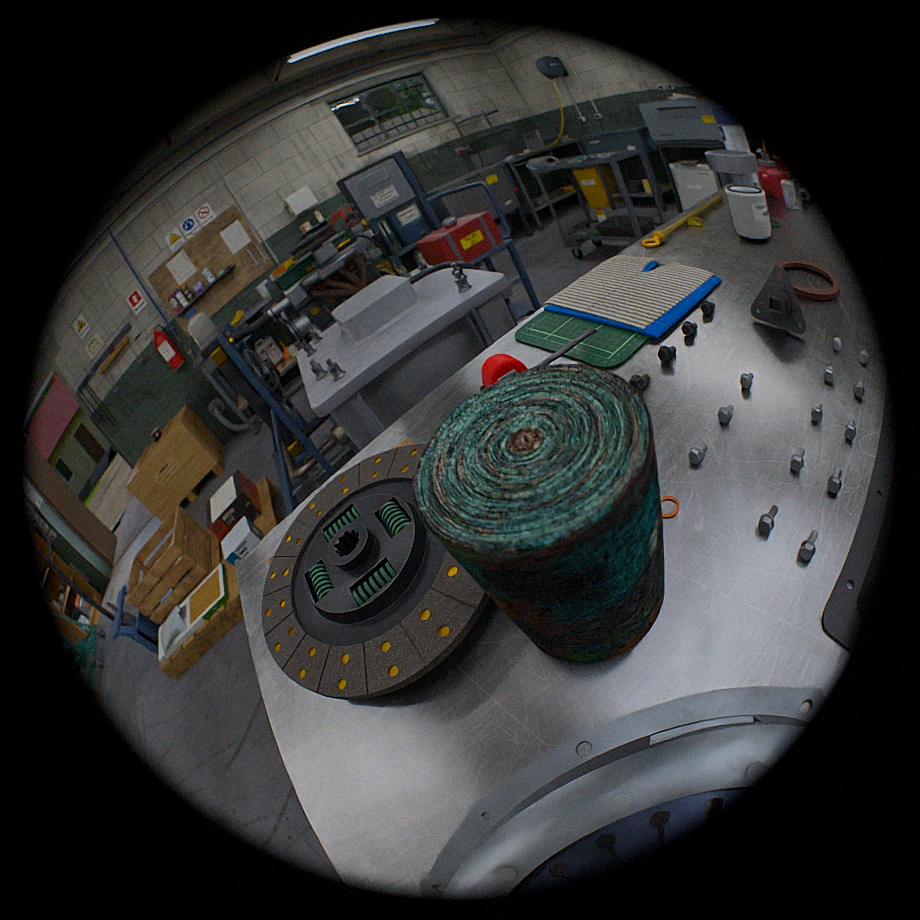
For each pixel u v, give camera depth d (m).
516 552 0.120
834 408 0.211
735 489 0.229
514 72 3.015
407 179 1.840
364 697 0.225
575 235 2.530
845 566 0.143
